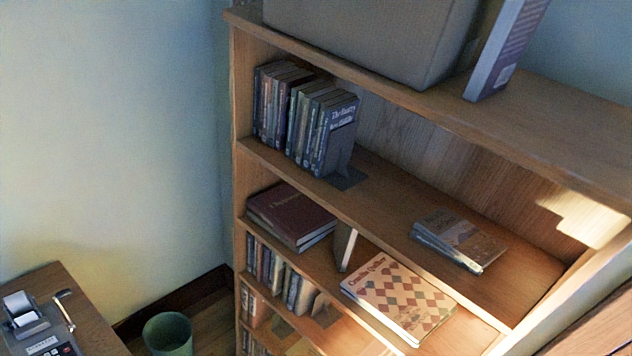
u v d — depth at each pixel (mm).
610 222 746
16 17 992
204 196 1862
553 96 655
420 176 1005
